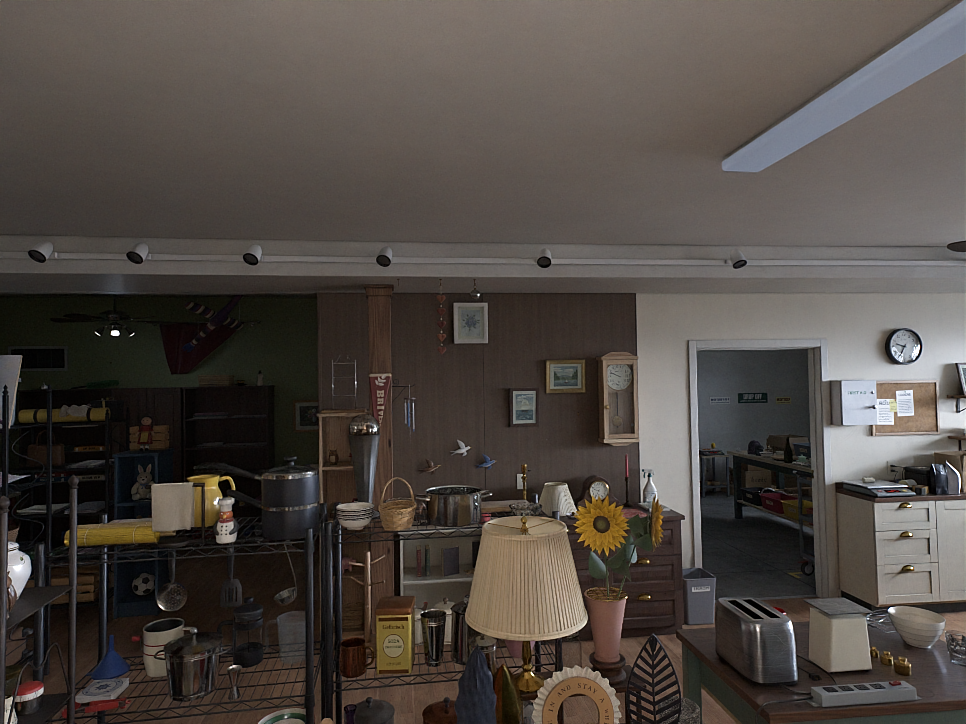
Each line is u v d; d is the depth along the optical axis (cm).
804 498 927.3
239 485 741.7
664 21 155.9
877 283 471.1
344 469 461.6
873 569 478.4
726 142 237.6
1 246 366.8
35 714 158.9
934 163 268.5
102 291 444.5
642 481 495.0
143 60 171.2
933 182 295.6
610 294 494.5
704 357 997.1
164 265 378.4
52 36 159.6
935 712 191.1
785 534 723.4
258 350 750.5
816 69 182.6
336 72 178.4
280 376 753.2
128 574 524.0
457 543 471.6
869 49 172.4
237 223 346.4
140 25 154.7
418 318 473.5
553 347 487.2
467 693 179.2
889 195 315.3
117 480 504.6
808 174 278.5
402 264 397.7
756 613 206.1
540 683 196.9
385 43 163.5
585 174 271.4
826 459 515.2
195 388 703.1
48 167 254.7
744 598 220.0
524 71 179.4
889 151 252.3
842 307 521.8
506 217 341.7
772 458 720.7
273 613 504.0
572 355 489.1
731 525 768.3
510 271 407.1
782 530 741.7
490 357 480.2
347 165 255.1
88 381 724.5
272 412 739.2
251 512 742.8
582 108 204.7
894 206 336.6
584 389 487.9
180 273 379.5
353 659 210.7
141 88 187.3
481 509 224.6
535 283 437.2
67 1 145.3
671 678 386.2
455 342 474.0
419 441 471.4
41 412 501.0
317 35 159.4
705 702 358.2
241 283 416.6
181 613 509.4
